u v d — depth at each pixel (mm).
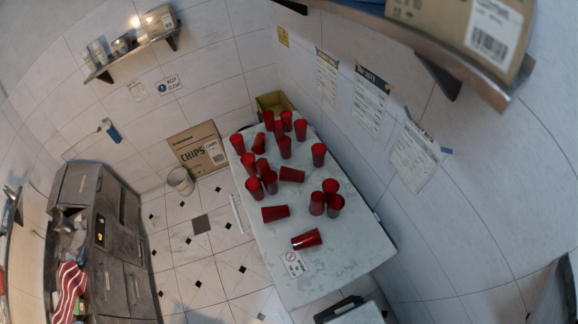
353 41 733
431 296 717
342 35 778
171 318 1335
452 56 185
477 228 432
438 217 617
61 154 1326
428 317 748
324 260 848
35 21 467
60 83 959
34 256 646
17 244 497
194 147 2056
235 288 1522
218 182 2231
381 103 745
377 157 917
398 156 762
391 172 847
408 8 229
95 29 897
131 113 1527
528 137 222
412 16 232
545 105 154
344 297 1378
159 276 1598
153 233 1899
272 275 834
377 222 920
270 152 1275
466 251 486
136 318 992
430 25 212
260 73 1832
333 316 954
